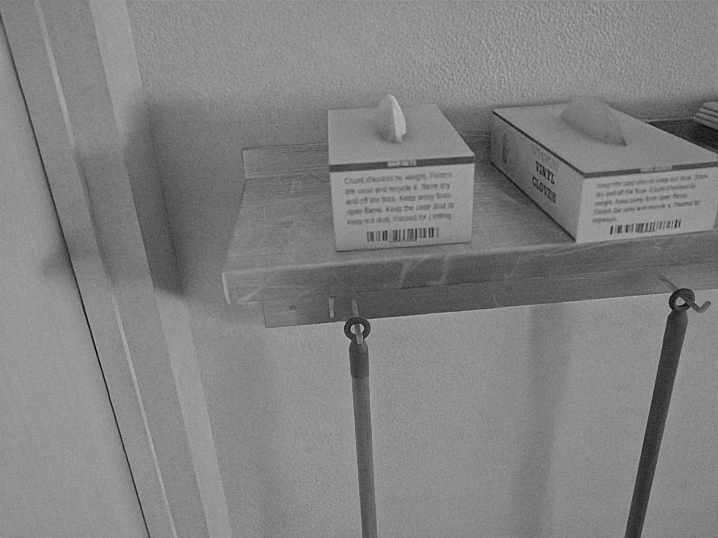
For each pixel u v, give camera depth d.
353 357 0.782
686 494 1.063
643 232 0.534
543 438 0.977
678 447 1.012
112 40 0.600
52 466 0.562
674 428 0.992
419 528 1.042
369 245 0.540
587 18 0.703
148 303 0.679
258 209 0.644
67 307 0.622
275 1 0.667
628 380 0.941
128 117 0.631
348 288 0.533
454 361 0.897
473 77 0.721
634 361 0.926
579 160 0.529
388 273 0.530
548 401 0.945
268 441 0.931
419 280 0.536
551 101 0.741
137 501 0.784
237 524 1.001
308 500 0.991
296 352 0.866
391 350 0.878
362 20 0.683
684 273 0.851
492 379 0.917
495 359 0.901
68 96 0.577
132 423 0.733
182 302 0.799
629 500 1.057
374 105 0.725
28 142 0.568
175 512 0.817
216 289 0.812
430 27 0.692
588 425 0.974
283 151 0.727
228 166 0.741
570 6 0.696
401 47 0.699
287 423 0.919
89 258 0.637
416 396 0.918
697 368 0.942
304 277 0.525
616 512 1.067
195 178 0.744
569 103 0.722
